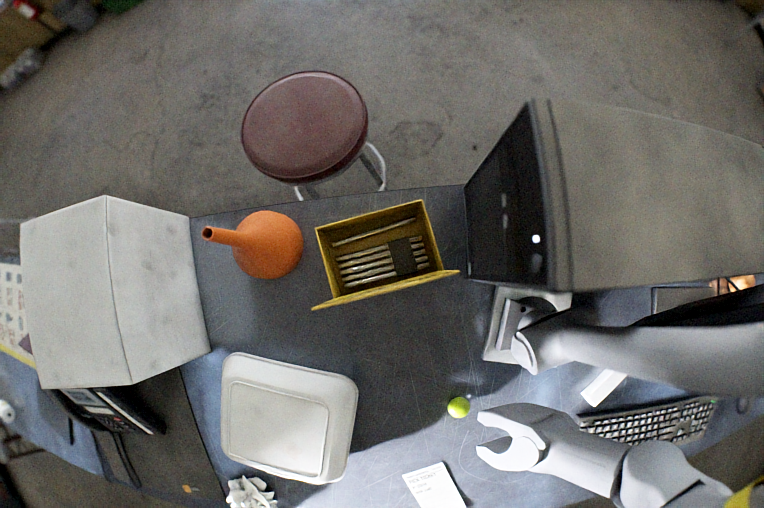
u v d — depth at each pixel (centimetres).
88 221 32.7
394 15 158.7
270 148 75.3
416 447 48.9
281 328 51.8
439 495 47.7
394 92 155.5
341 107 74.4
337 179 155.2
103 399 42.5
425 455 48.7
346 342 50.8
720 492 10.8
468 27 154.7
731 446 120.7
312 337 51.3
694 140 19.4
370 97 156.4
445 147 151.8
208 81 166.0
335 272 51.3
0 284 60.3
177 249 49.3
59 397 41.6
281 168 75.1
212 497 50.9
